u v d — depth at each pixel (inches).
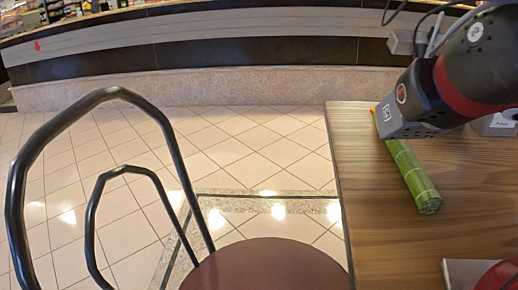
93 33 96.20
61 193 63.67
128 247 49.75
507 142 16.97
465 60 7.59
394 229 11.45
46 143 9.00
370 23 89.15
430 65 10.07
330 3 86.56
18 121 109.63
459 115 9.54
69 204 60.07
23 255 6.83
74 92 110.04
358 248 10.75
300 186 65.45
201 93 107.07
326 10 88.28
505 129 17.44
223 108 107.22
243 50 98.38
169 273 39.37
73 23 93.54
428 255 9.96
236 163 74.77
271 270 21.38
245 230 47.42
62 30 95.07
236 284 20.27
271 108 105.37
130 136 90.43
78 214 57.18
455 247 10.06
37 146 8.47
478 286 7.55
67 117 10.19
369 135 18.82
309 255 22.56
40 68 105.59
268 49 97.61
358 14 87.95
